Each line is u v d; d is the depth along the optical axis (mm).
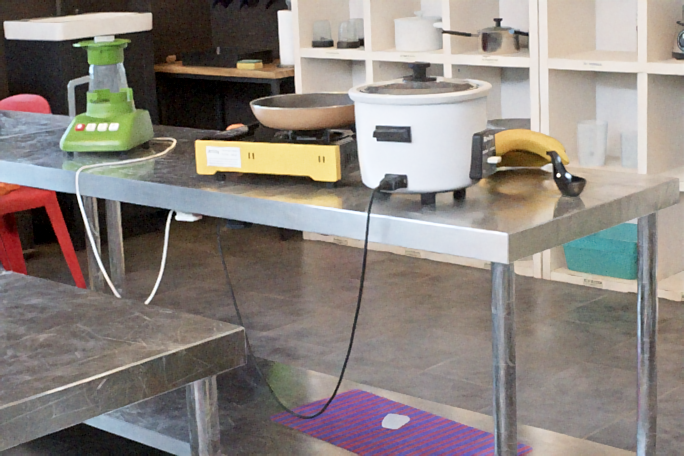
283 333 4604
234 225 2893
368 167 2649
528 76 5395
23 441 1630
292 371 3579
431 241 2472
